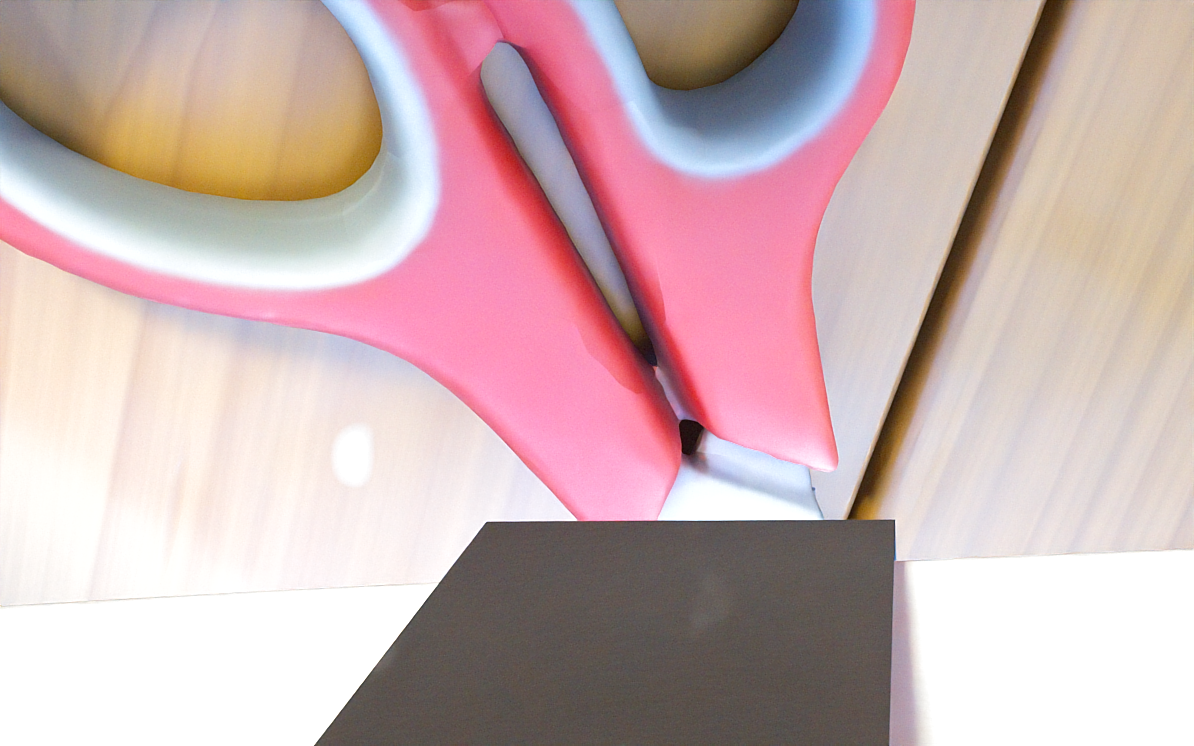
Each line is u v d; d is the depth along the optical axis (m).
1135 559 0.063
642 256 0.197
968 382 0.230
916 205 0.214
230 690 0.057
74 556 0.214
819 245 0.214
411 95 0.181
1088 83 0.211
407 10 0.176
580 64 0.183
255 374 0.207
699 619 0.056
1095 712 0.053
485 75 0.194
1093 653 0.057
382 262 0.189
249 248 0.187
